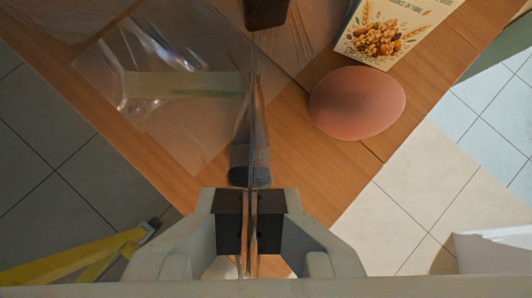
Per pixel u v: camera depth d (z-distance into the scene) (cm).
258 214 8.4
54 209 72.9
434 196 80.6
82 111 23.0
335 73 19.9
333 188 23.5
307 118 24.2
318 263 6.5
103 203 74.0
